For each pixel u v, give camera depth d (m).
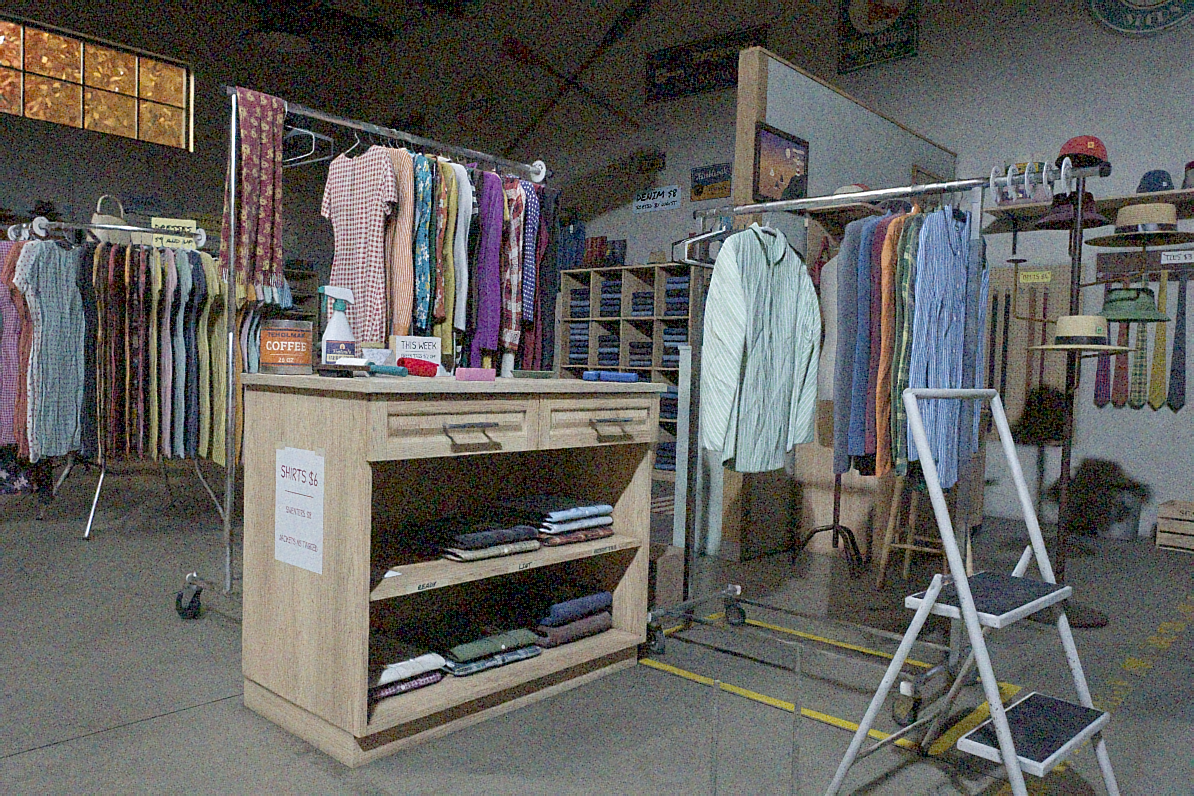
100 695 2.318
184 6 9.018
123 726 2.131
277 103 2.847
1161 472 5.149
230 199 2.768
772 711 2.348
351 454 1.927
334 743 1.994
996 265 5.750
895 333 2.302
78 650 2.661
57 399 4.087
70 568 3.657
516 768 1.972
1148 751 2.166
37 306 4.027
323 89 10.221
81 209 8.410
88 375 4.037
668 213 7.531
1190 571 4.265
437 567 2.199
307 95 10.076
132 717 2.185
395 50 10.119
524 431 2.217
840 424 2.356
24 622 2.917
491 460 2.870
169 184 8.999
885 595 3.621
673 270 7.255
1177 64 5.073
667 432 7.308
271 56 9.734
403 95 10.027
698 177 7.316
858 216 4.569
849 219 4.666
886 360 2.274
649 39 7.646
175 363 4.251
